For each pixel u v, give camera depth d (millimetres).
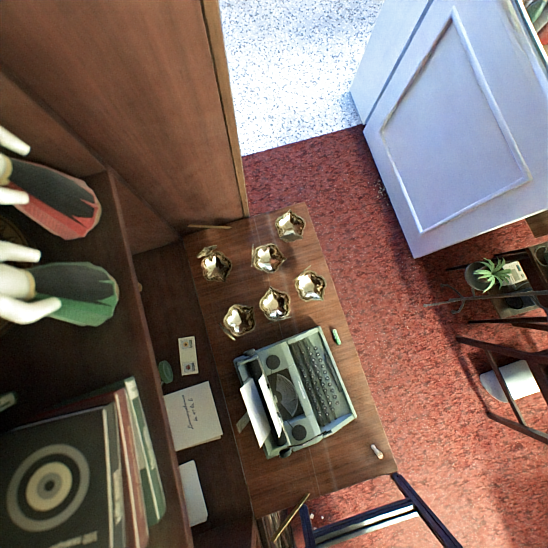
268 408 693
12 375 427
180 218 802
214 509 796
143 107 405
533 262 1174
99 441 329
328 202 1758
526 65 875
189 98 412
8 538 315
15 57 310
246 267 913
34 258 326
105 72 344
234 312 836
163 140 480
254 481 807
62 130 383
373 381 1577
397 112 1479
